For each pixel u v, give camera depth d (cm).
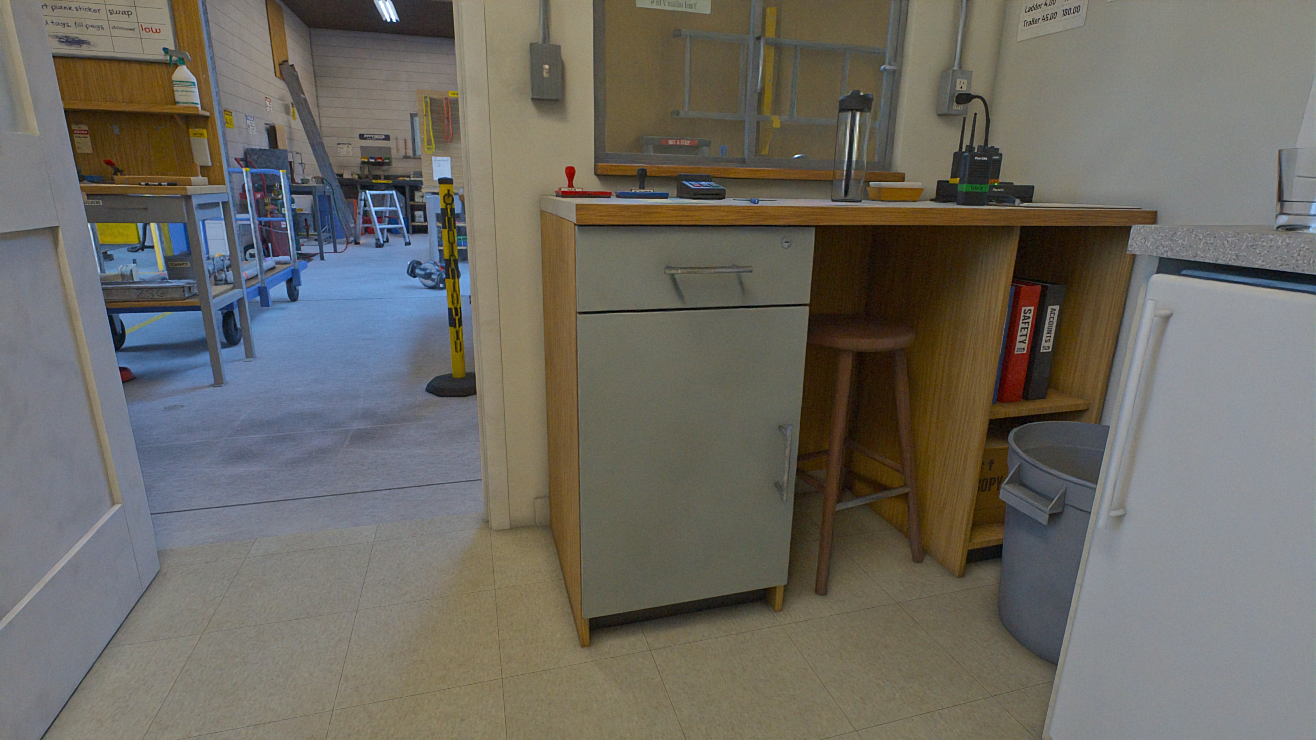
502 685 127.2
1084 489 122.4
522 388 174.8
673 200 133.8
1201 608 86.8
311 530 181.7
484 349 169.4
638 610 145.5
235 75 699.8
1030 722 120.9
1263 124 128.3
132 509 149.6
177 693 123.3
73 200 134.5
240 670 129.4
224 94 663.3
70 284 132.0
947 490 166.8
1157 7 146.3
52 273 127.9
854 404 205.1
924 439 174.3
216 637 138.5
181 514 188.7
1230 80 133.3
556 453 160.3
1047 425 153.0
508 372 172.5
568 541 147.9
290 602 150.4
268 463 223.3
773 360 130.6
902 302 179.7
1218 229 83.7
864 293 195.4
